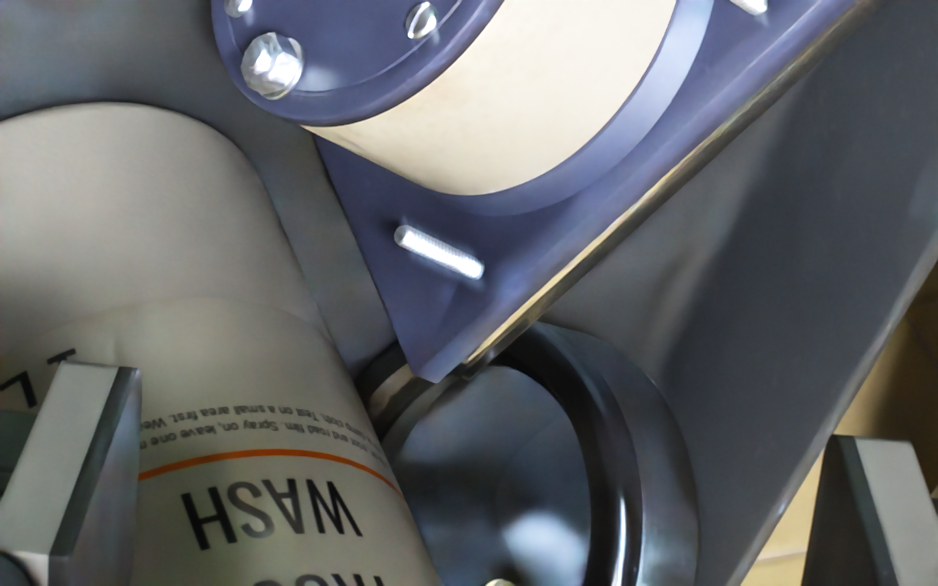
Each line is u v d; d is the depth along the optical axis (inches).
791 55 13.94
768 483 19.99
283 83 13.93
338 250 18.70
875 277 18.45
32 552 6.61
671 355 21.25
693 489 18.21
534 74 13.61
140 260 15.27
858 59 18.47
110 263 15.21
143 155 16.00
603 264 20.19
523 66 13.53
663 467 18.05
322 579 13.82
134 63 16.34
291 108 13.93
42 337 14.84
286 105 13.97
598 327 20.86
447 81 13.40
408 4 13.53
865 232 18.53
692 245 20.46
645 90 14.06
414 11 13.37
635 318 20.98
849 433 36.32
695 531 18.08
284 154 17.63
